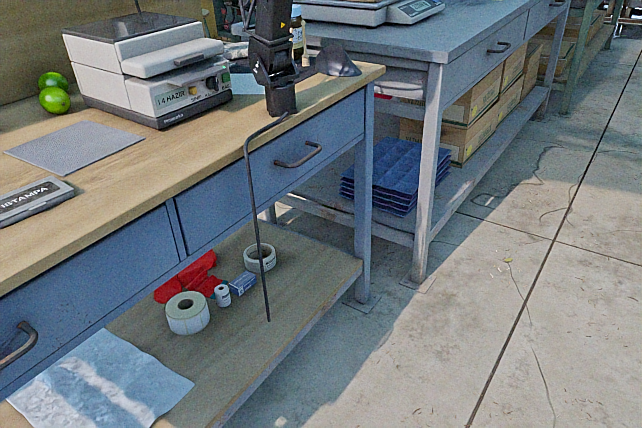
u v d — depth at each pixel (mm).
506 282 1707
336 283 1441
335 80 1145
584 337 1486
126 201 714
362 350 1478
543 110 2846
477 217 2056
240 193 933
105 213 689
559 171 2355
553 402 1304
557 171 2356
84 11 1178
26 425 1084
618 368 1387
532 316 1567
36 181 747
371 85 1239
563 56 3025
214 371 1189
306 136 1066
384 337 1518
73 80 1204
